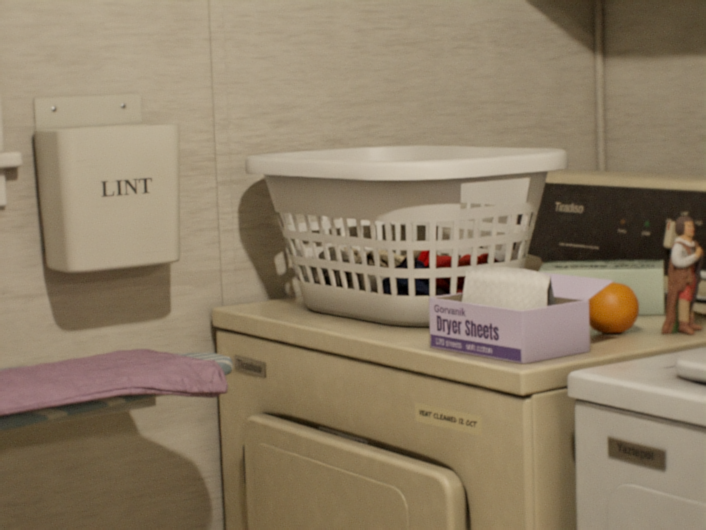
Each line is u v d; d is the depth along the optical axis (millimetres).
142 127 2217
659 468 1694
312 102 2511
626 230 2515
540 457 1831
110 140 2192
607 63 2832
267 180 2318
